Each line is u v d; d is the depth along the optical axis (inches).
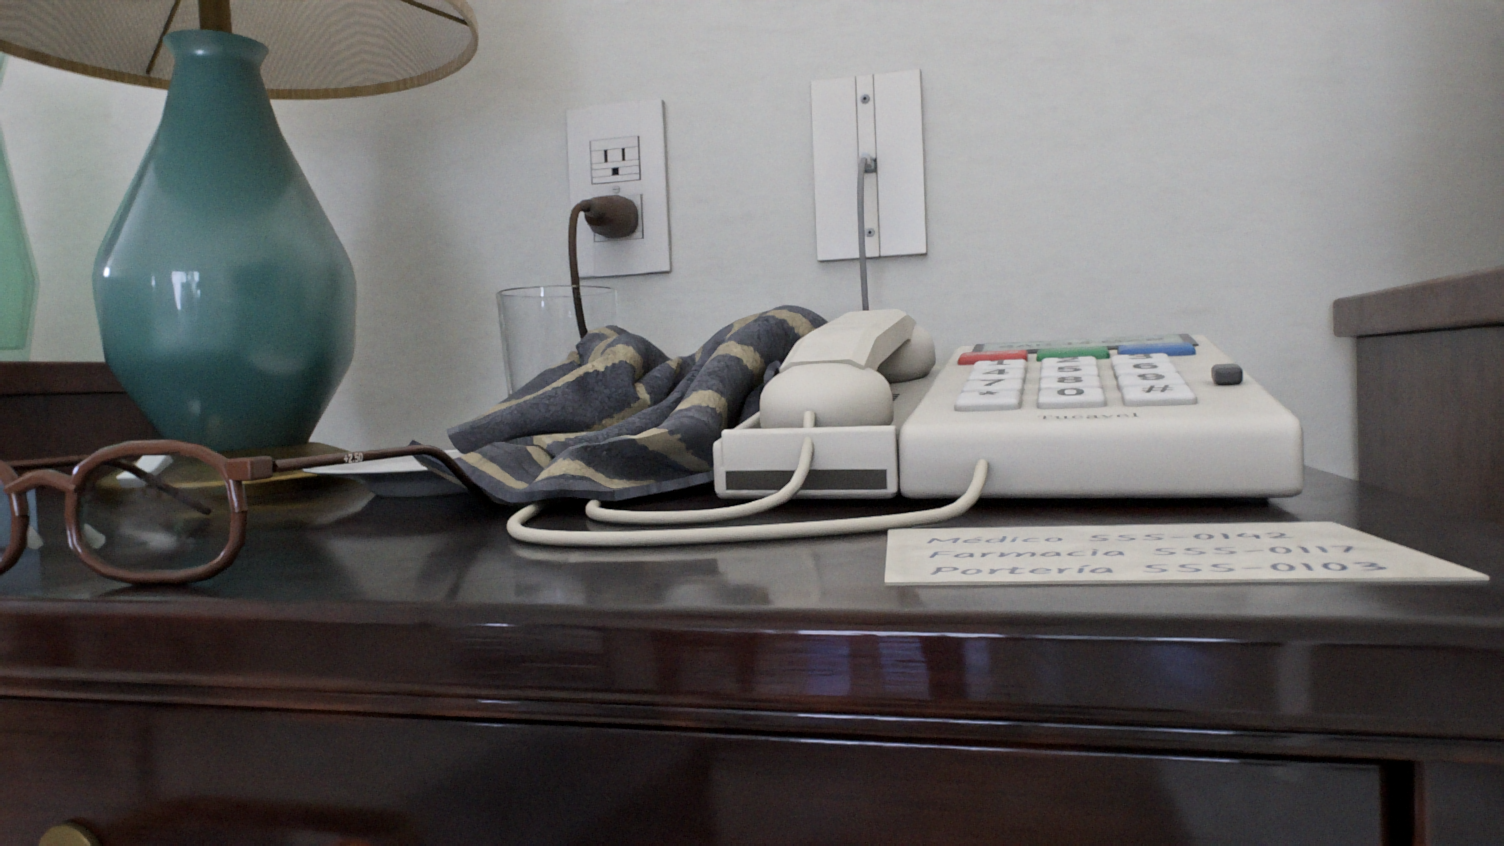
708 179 25.50
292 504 17.38
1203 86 22.61
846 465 13.86
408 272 27.70
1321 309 22.25
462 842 9.67
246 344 19.43
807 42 24.72
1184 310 22.93
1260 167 22.40
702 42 25.37
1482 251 21.44
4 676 9.93
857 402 14.37
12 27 22.26
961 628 7.59
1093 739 7.68
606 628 8.27
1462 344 16.72
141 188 19.63
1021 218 23.70
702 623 8.09
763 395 15.09
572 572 9.94
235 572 10.75
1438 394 17.68
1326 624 7.02
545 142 26.53
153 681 9.47
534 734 9.43
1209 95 22.59
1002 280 23.87
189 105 20.17
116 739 10.63
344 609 8.93
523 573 10.00
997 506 13.44
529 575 9.88
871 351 15.53
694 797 9.07
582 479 14.68
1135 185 23.05
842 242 24.48
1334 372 22.24
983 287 23.99
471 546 11.87
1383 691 6.89
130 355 19.25
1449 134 21.48
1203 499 13.29
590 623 8.32
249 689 9.54
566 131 26.12
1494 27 21.19
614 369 19.05
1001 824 8.42
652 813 9.18
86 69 23.93
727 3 25.16
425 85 27.30
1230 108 22.49
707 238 25.58
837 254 24.52
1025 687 7.47
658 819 9.17
